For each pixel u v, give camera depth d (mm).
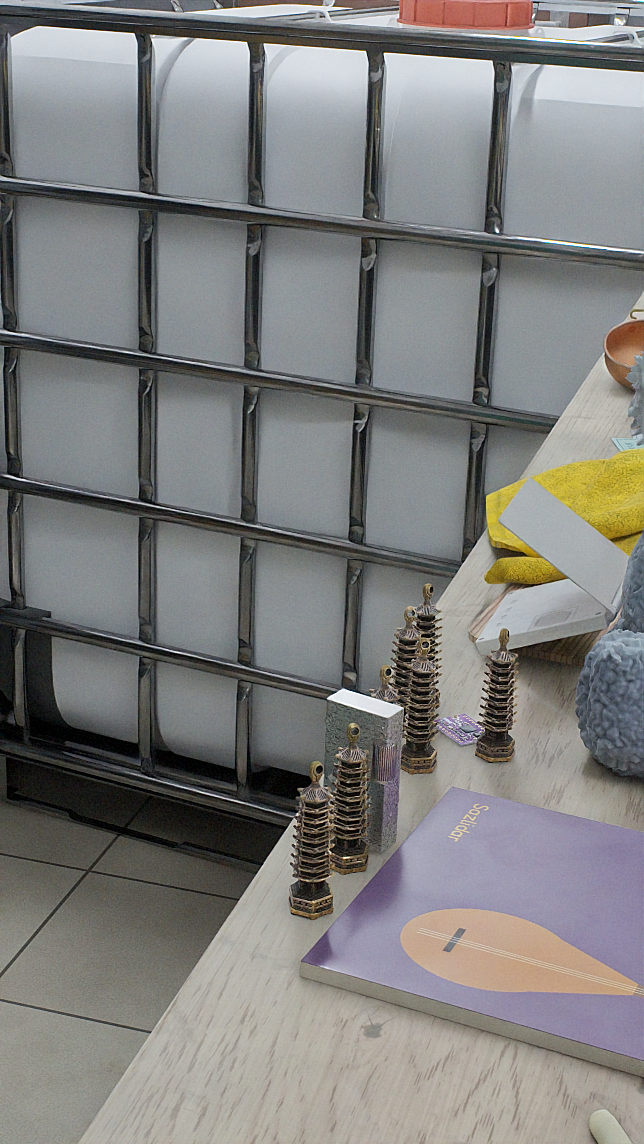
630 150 2056
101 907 2491
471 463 2229
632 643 817
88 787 2821
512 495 1167
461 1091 612
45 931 2429
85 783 2833
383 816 755
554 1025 638
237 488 2418
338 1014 651
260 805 2535
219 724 2557
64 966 2352
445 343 2220
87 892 2527
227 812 2562
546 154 2096
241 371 2322
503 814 784
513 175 2117
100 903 2501
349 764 731
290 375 2298
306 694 2432
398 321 2238
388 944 683
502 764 845
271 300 2307
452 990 656
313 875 708
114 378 2450
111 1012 2260
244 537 2402
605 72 2120
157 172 2324
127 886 2546
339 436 2325
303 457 2359
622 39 2438
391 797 758
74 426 2504
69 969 2346
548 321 2153
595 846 760
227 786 2579
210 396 2392
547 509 975
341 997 661
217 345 2363
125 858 2619
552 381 2174
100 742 2756
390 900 713
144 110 2276
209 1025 642
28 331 2488
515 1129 594
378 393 2245
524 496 970
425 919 701
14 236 2434
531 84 2126
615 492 1104
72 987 2308
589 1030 636
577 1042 630
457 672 943
